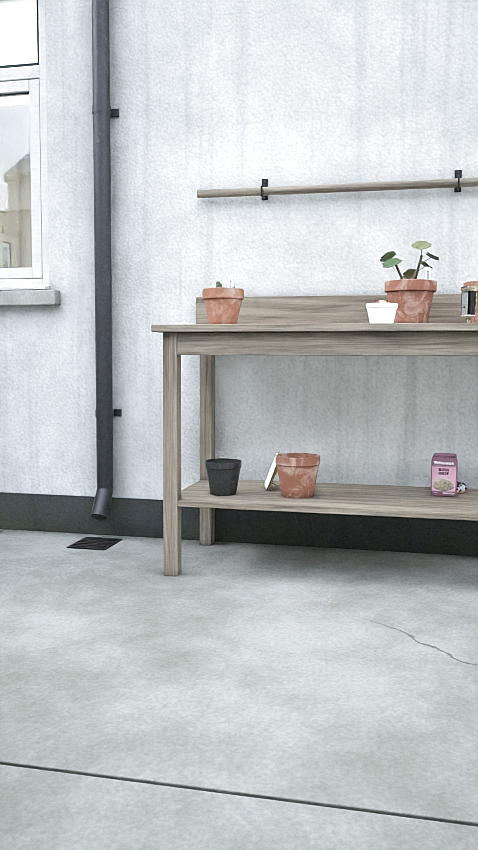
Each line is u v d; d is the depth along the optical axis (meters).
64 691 1.733
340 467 3.032
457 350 2.392
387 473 2.993
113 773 1.392
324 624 2.178
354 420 3.006
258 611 2.288
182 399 3.152
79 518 3.287
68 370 3.251
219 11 3.000
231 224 3.053
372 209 2.930
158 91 3.076
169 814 1.268
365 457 3.007
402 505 2.554
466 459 2.925
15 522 3.355
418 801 1.308
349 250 2.961
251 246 3.042
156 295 3.142
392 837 1.209
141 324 3.165
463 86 2.827
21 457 3.329
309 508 2.535
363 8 2.882
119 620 2.204
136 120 3.105
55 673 1.832
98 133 3.056
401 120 2.883
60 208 3.204
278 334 2.510
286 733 1.544
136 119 3.105
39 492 3.323
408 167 2.890
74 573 2.683
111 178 3.146
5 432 3.337
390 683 1.784
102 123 3.054
